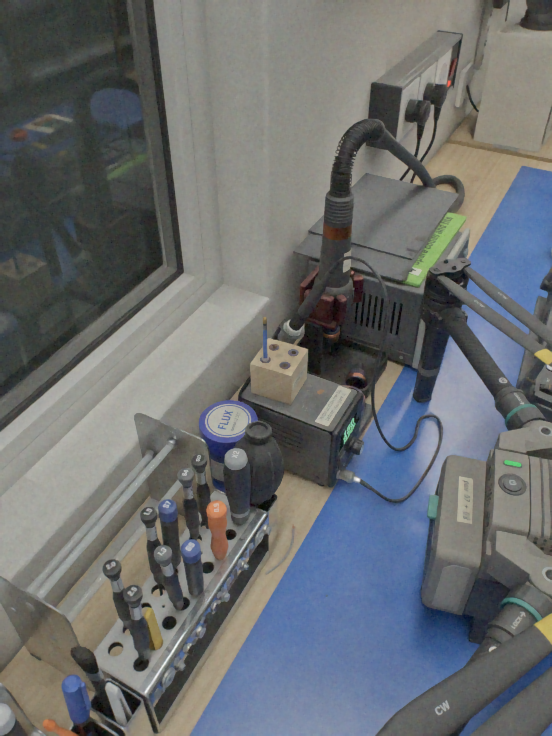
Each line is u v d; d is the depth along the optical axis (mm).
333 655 628
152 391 775
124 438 720
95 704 536
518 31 1407
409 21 1075
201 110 760
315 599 672
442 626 650
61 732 485
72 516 651
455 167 1449
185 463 675
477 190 1365
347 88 932
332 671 617
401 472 797
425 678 612
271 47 708
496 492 552
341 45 867
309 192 928
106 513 708
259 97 739
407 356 930
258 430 629
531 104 1453
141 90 757
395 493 774
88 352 737
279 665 621
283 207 866
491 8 1495
